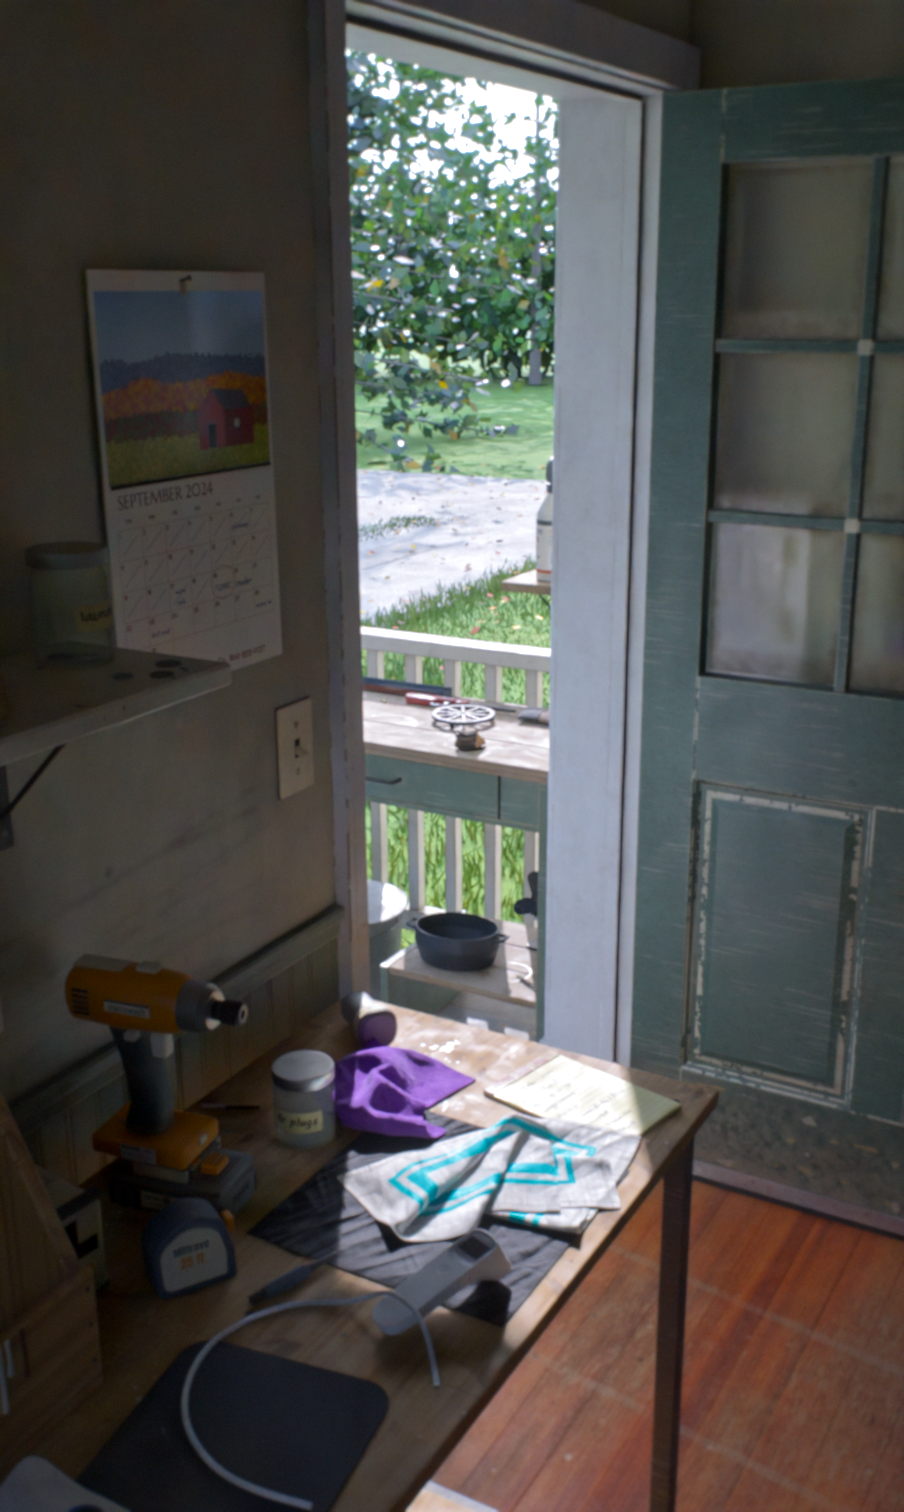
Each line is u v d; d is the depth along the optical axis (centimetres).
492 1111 168.3
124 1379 127.0
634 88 246.5
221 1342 130.9
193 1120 151.8
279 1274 140.5
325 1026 188.2
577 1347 256.4
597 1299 268.6
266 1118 167.2
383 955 369.1
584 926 306.4
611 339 269.8
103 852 155.8
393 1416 122.6
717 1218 291.9
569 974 311.4
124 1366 128.6
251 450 166.2
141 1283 139.4
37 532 141.1
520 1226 147.3
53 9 133.6
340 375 176.5
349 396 179.8
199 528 160.2
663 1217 176.0
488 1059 179.8
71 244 139.5
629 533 277.0
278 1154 160.2
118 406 146.9
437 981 345.4
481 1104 169.8
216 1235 137.6
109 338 144.5
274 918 185.3
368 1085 168.3
